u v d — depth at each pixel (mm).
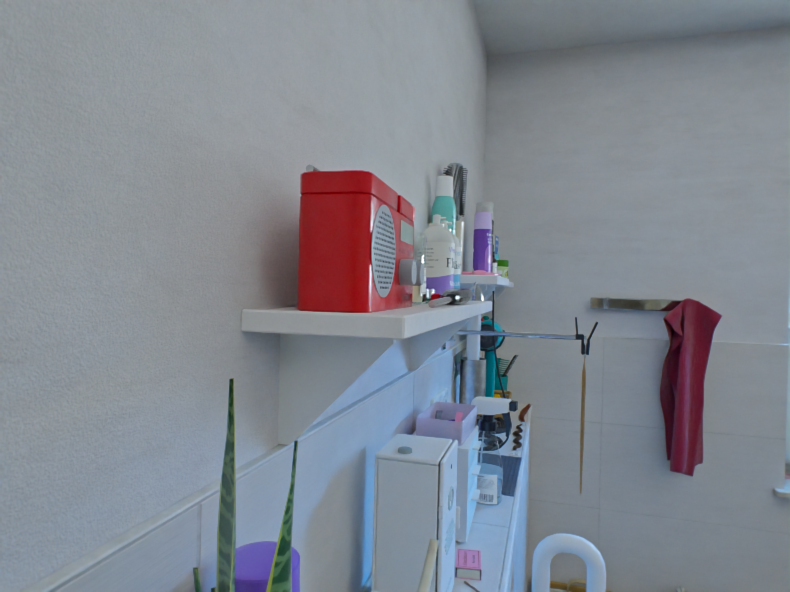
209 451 386
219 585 261
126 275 306
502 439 1417
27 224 247
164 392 339
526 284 1883
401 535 618
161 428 337
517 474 1144
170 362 343
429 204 1065
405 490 617
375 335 388
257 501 434
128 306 308
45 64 253
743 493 1684
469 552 772
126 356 307
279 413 484
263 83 444
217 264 389
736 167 1697
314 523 543
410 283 509
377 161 740
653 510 1758
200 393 374
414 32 916
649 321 1770
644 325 1774
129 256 307
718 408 1703
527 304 1882
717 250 1712
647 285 1771
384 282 449
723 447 1699
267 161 454
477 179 1747
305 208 414
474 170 1674
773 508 1661
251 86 427
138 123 311
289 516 278
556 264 1854
